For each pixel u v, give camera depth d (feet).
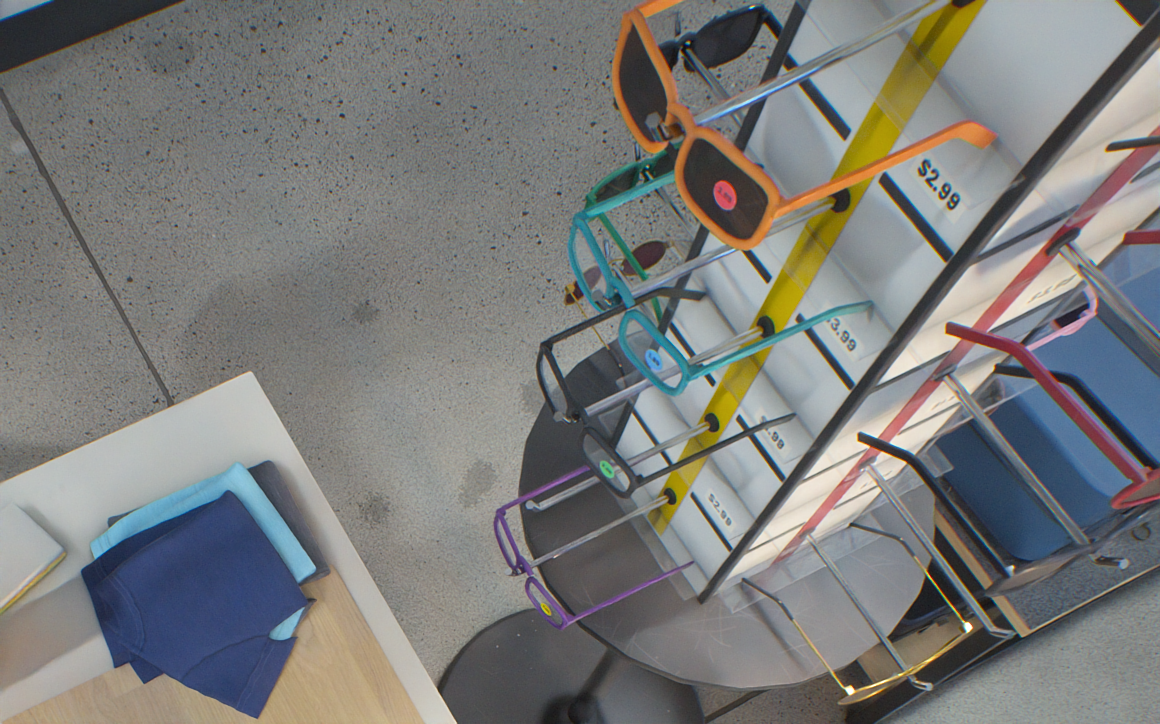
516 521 6.346
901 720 5.978
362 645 2.921
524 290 6.819
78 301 6.807
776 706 6.004
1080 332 4.130
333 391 6.609
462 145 7.160
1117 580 4.436
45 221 6.991
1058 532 4.210
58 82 7.332
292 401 6.589
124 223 6.983
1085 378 4.072
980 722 5.973
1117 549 4.477
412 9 7.511
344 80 7.328
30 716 2.864
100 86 7.321
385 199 7.031
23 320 6.767
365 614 2.952
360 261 6.889
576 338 6.713
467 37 7.436
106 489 3.067
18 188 7.071
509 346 6.698
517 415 6.555
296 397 6.598
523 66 7.358
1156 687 6.029
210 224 6.978
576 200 7.024
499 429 6.527
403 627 6.152
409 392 6.605
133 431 3.122
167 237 6.949
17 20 7.103
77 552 3.009
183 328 6.745
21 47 7.268
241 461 3.092
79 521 3.038
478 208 7.008
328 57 7.388
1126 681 6.040
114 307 6.793
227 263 6.888
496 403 6.580
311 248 6.919
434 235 6.946
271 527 2.931
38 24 7.190
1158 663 6.071
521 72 7.343
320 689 2.884
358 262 6.886
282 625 2.914
